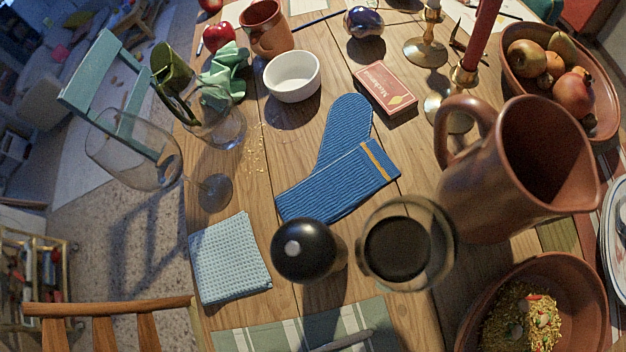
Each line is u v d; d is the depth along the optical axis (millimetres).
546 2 422
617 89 959
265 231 358
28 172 2071
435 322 271
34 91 1388
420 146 357
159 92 241
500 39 335
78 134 1860
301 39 486
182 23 2049
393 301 293
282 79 442
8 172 2235
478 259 286
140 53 1947
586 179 127
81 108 488
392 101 372
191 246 358
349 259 323
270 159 398
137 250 1245
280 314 313
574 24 446
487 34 206
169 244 1216
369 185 346
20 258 883
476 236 220
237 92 458
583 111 263
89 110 524
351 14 392
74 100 464
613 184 234
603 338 144
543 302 213
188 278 1128
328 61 448
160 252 1210
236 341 305
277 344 296
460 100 186
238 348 301
